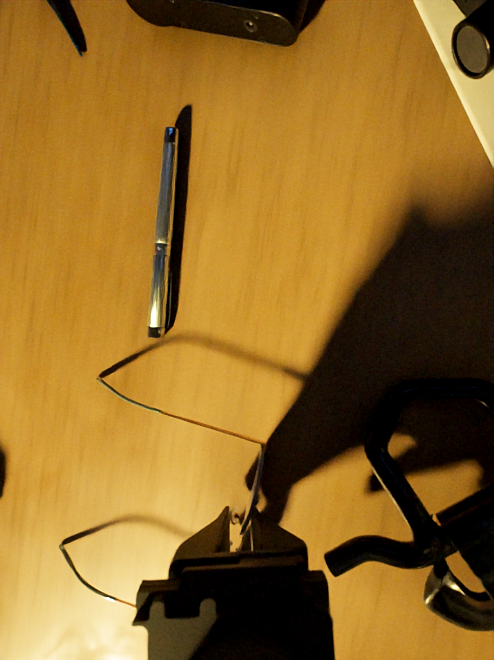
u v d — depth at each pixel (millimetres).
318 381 247
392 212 235
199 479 265
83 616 287
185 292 262
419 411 237
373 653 248
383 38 232
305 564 176
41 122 278
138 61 262
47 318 283
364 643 248
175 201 261
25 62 278
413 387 224
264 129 248
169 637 148
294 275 248
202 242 258
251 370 255
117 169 268
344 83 237
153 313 254
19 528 295
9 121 282
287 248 248
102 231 272
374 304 239
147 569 276
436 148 229
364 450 244
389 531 243
